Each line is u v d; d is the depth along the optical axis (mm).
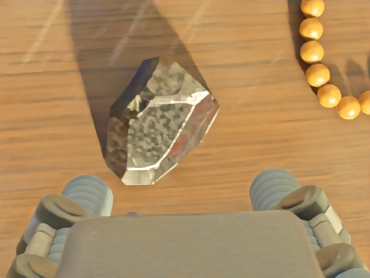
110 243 117
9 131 382
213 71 402
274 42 409
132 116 364
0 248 376
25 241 252
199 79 401
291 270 108
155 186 391
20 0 390
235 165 399
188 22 403
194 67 401
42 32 390
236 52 405
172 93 360
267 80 406
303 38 412
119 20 397
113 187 388
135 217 126
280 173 286
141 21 399
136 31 398
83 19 394
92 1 396
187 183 394
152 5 401
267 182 280
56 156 385
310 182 404
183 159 395
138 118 362
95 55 393
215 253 113
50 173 383
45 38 390
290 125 406
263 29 409
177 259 112
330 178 406
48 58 389
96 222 124
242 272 108
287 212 126
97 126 389
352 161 409
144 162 377
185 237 118
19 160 381
